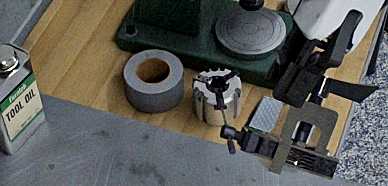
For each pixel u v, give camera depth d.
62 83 1.281
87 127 1.097
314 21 0.736
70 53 1.321
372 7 0.728
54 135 1.089
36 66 1.282
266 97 1.226
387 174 2.117
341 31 0.731
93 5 1.392
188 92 1.263
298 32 0.805
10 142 1.054
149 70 1.264
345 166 2.136
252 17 1.293
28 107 1.053
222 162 1.055
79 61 1.310
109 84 1.277
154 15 1.283
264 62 1.252
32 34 1.267
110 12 1.380
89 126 1.098
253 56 1.247
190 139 1.080
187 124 1.223
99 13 1.379
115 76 1.287
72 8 1.354
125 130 1.092
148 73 1.268
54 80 1.285
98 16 1.374
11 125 1.036
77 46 1.331
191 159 1.059
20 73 1.008
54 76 1.290
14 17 1.219
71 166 1.056
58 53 1.322
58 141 1.083
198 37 1.289
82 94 1.265
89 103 1.253
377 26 1.346
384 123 2.223
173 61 1.240
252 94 1.257
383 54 2.385
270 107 1.214
